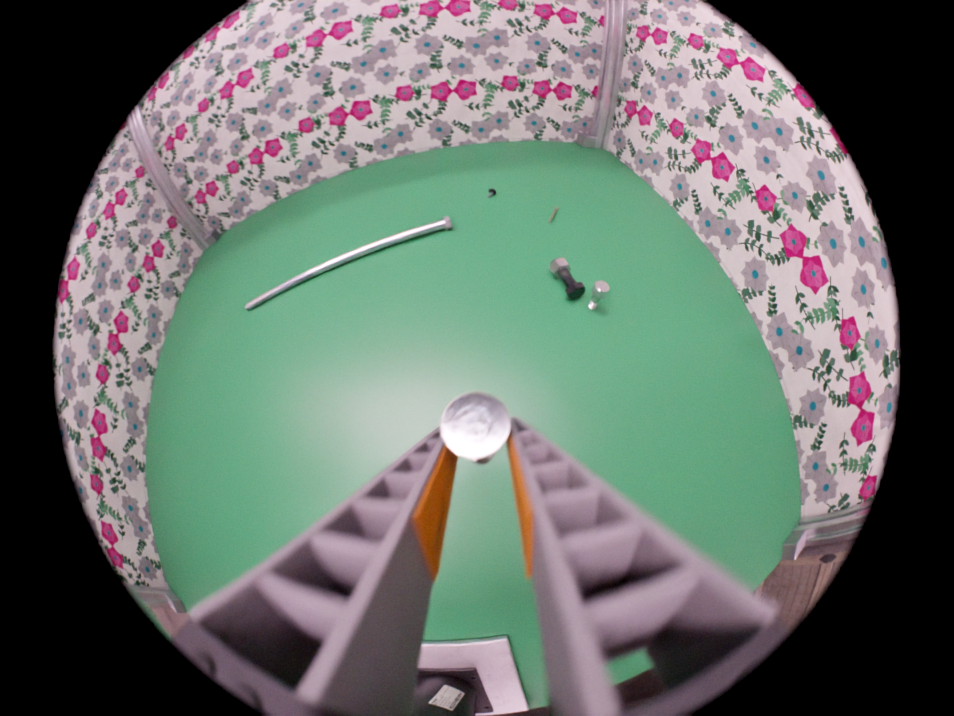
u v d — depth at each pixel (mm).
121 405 160
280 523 195
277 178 447
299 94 274
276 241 405
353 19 142
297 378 271
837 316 92
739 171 196
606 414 238
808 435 150
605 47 242
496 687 101
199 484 203
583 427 234
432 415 248
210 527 176
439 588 174
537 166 454
